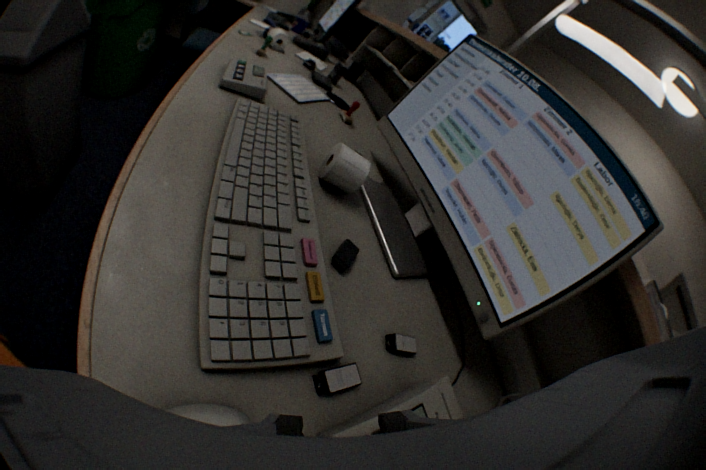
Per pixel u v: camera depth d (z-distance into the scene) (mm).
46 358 198
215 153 285
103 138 670
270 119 378
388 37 924
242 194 260
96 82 584
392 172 672
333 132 568
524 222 312
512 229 326
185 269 189
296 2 1477
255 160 303
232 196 257
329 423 195
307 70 752
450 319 451
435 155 441
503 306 321
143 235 170
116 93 753
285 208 290
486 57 361
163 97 1069
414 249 477
